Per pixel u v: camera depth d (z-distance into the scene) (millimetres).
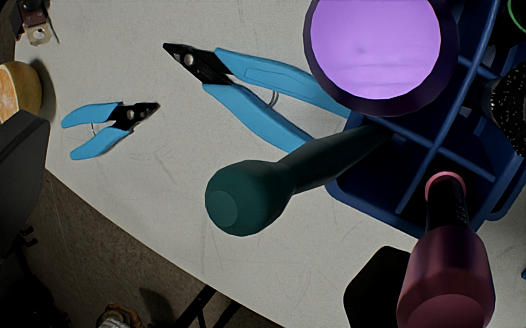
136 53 216
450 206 64
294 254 234
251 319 1318
